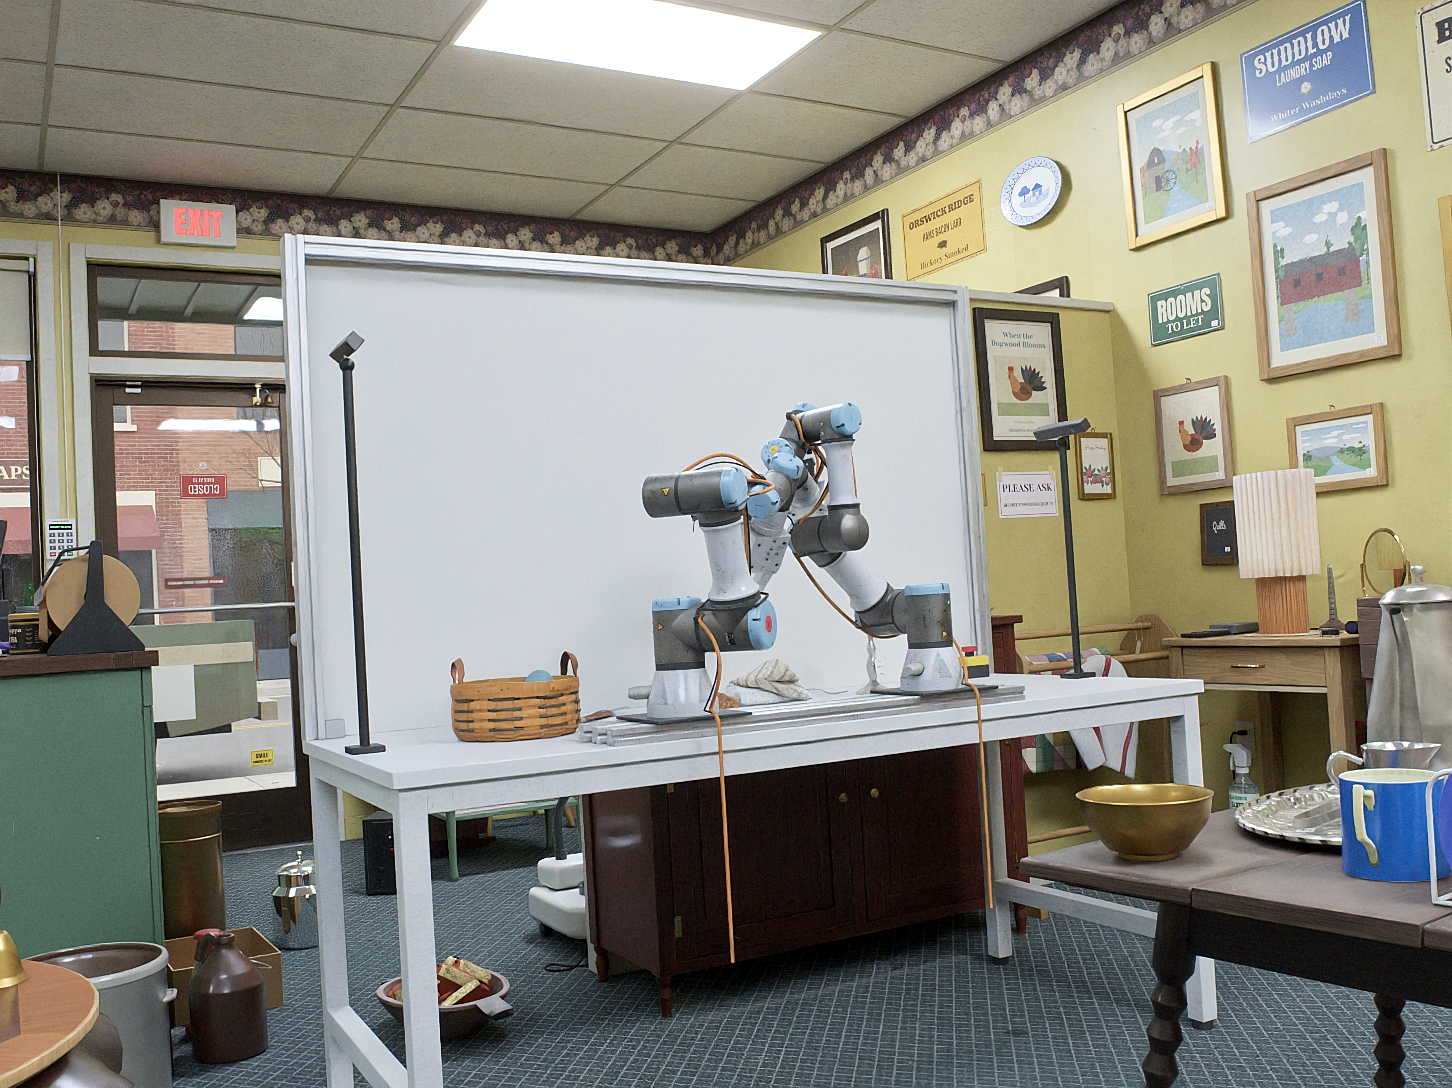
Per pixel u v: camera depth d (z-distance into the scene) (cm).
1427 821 99.8
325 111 503.5
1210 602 421.8
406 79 478.5
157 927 285.9
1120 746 397.8
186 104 487.0
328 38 439.9
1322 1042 265.5
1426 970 103.7
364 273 275.3
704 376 312.2
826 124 551.2
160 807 381.3
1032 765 411.2
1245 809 138.6
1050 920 378.6
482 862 519.1
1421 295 354.8
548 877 390.4
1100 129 456.2
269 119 507.6
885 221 563.5
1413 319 357.1
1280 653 347.8
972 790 358.4
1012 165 496.1
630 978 345.2
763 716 231.1
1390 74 359.8
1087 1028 284.5
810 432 253.0
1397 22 357.2
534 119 526.5
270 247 590.1
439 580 278.9
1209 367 419.1
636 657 299.4
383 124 519.5
